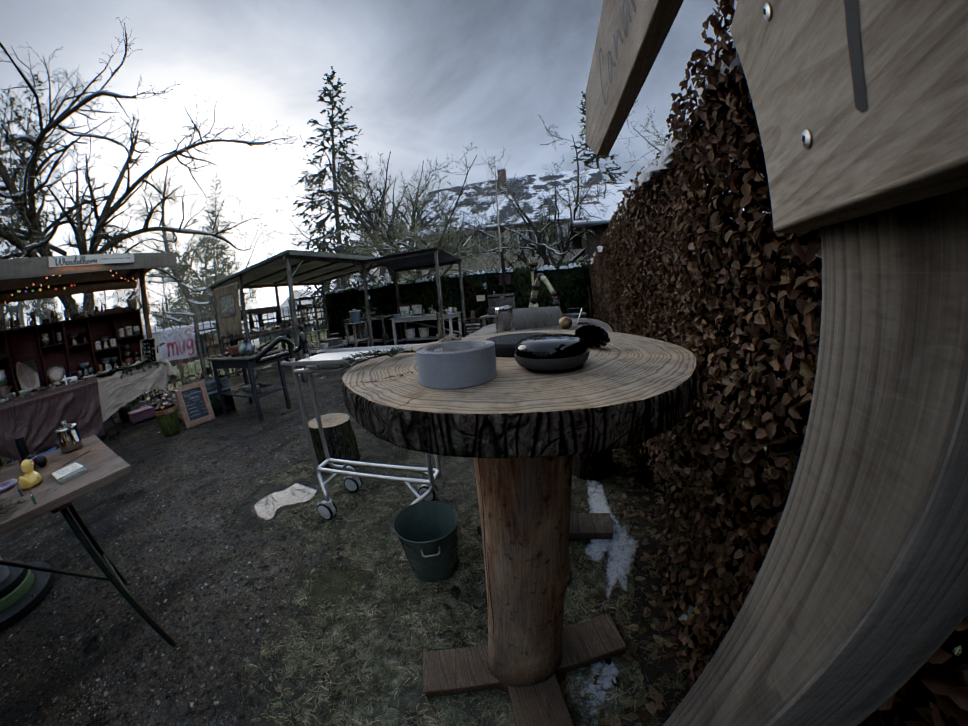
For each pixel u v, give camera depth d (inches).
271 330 250.78
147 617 23.93
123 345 116.10
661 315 55.93
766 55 2.93
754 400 22.40
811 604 2.99
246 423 124.67
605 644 29.92
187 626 30.16
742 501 23.90
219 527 56.44
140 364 116.67
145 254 99.28
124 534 46.33
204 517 59.12
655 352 19.33
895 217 1.98
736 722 3.39
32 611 18.41
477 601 41.71
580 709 23.10
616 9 7.73
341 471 64.40
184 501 64.25
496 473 21.59
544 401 12.83
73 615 22.24
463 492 72.35
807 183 3.06
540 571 22.89
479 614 39.24
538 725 21.05
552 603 24.52
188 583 38.88
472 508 65.99
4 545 26.62
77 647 17.90
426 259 276.36
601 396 12.64
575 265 266.10
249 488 73.91
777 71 2.83
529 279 283.91
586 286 270.61
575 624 33.90
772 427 19.66
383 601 41.96
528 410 12.04
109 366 109.30
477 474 23.73
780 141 3.52
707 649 25.82
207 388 131.93
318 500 70.18
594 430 11.60
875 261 2.48
